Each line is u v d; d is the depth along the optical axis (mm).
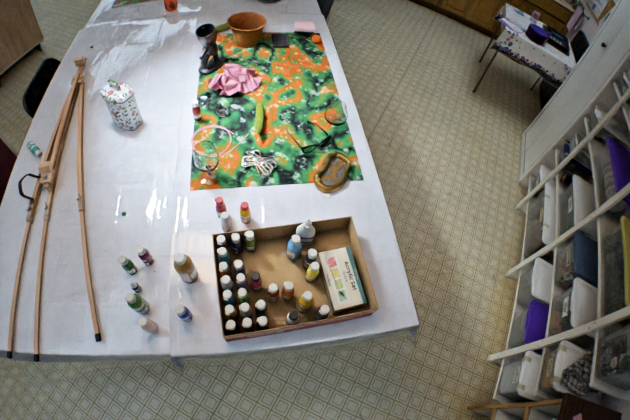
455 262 1988
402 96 2735
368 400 1527
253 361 1564
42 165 1018
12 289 872
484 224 2166
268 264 1057
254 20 1624
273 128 1356
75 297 908
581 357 1108
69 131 1231
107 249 1006
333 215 1184
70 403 1290
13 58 2316
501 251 2072
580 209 1515
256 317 966
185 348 893
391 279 1087
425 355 1675
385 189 2202
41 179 1026
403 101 2701
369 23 3340
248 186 1199
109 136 1241
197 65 1520
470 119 2722
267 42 1676
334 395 1525
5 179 1174
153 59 1518
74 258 970
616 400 936
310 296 901
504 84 3143
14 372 1284
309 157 1301
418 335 1729
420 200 2194
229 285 933
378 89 2737
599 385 874
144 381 1428
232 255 1056
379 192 1261
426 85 2876
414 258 1968
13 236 963
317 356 1617
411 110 2656
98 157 1183
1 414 1138
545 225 1729
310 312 995
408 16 3586
